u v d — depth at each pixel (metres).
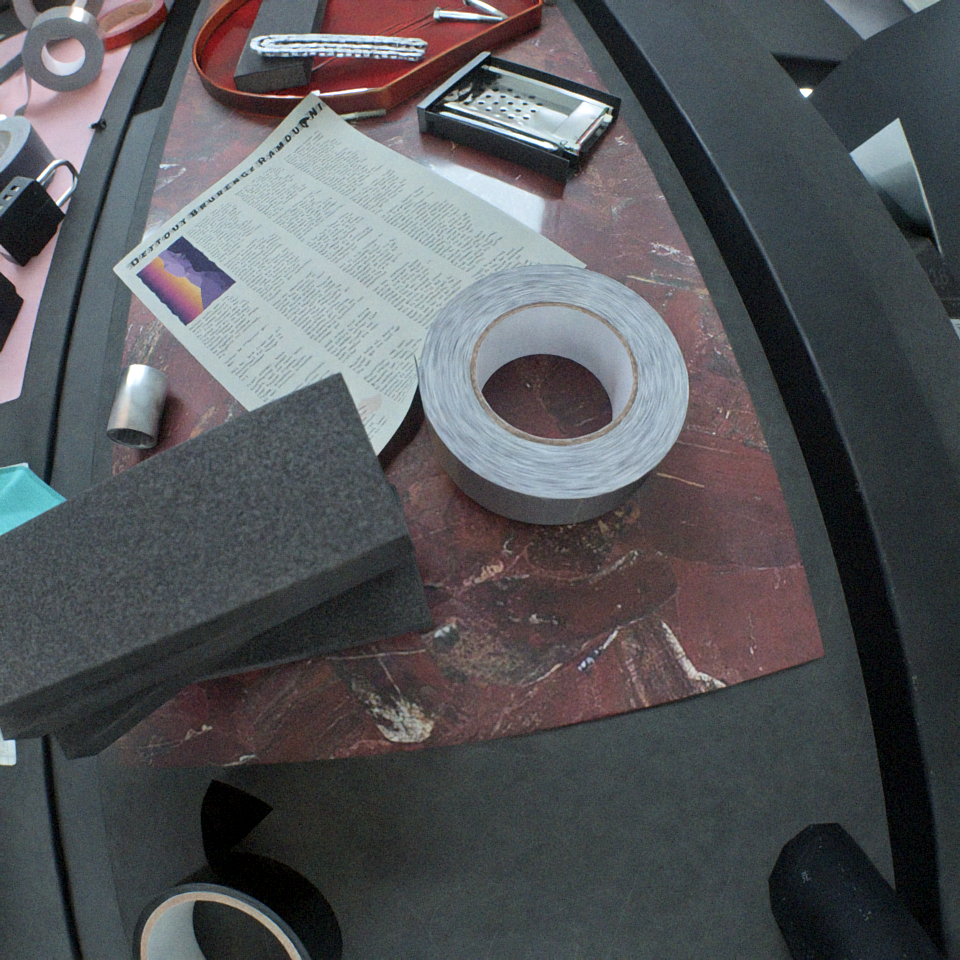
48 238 0.380
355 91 0.403
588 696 0.268
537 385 0.324
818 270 0.307
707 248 0.362
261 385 0.327
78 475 0.321
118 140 0.427
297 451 0.187
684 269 0.353
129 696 0.202
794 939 0.192
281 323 0.341
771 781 0.251
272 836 0.246
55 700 0.179
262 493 0.182
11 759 0.252
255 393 0.325
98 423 0.324
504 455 0.259
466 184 0.380
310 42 0.409
